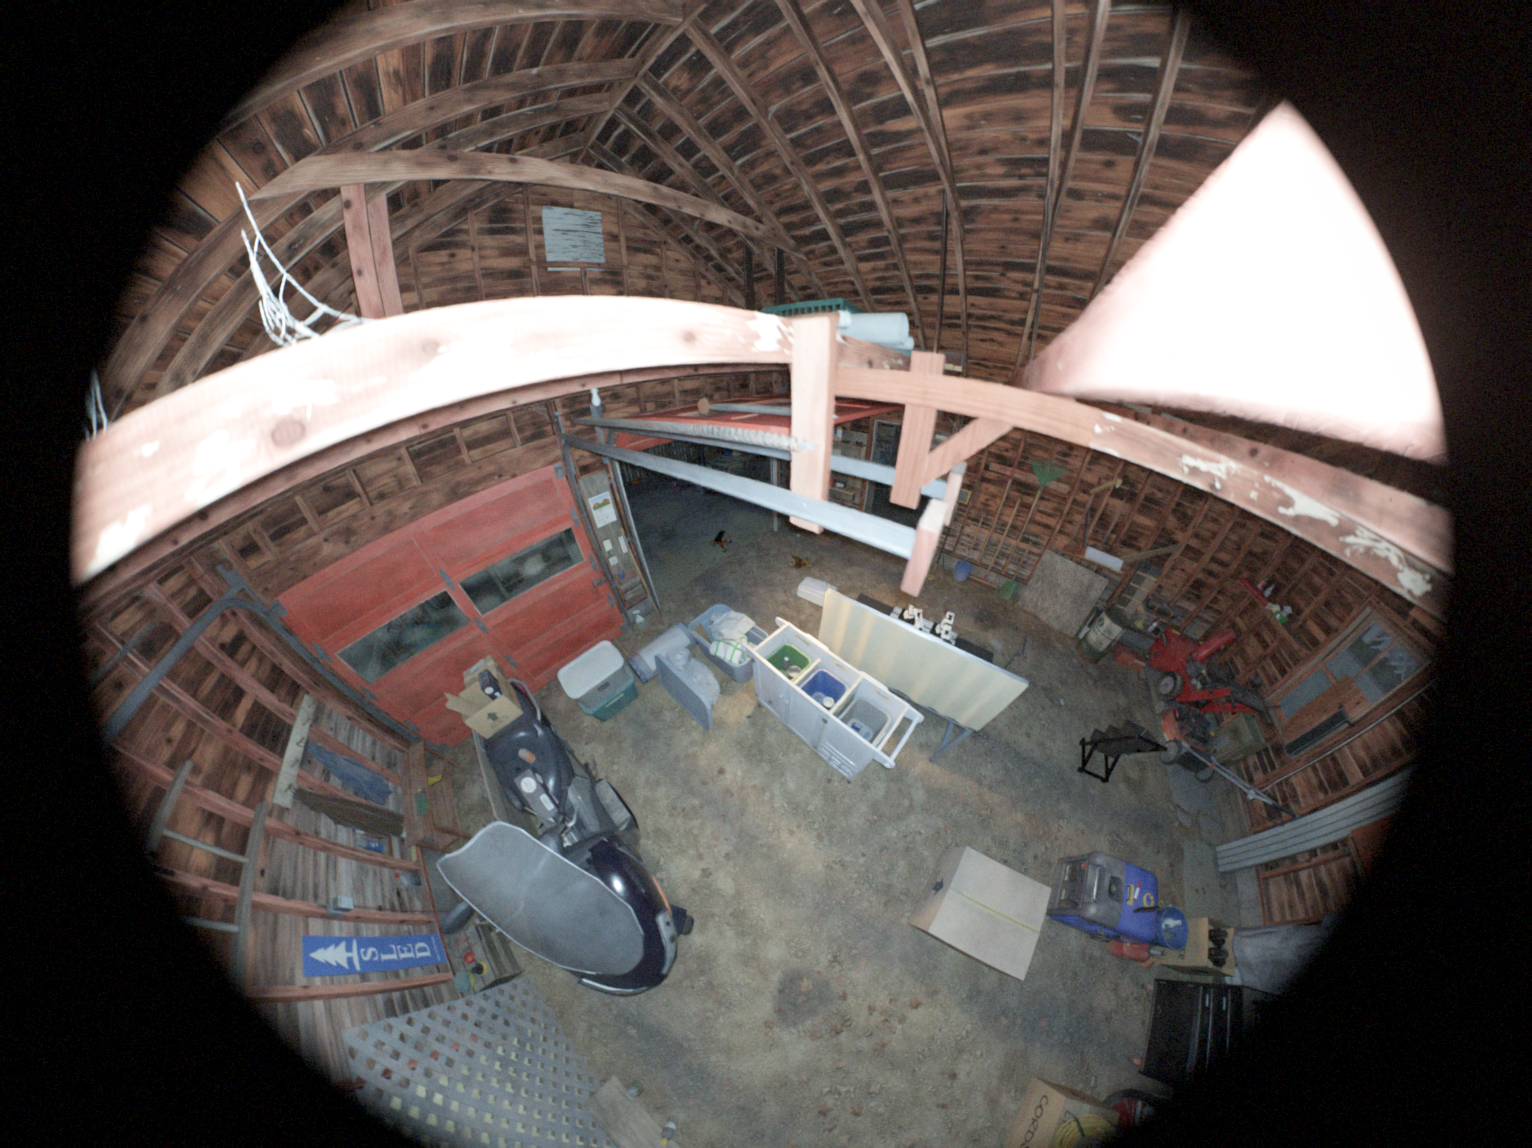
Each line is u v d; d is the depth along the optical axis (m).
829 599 1.843
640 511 6.086
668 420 1.656
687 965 0.826
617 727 2.272
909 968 0.730
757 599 3.732
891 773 1.893
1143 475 1.829
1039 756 1.709
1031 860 1.072
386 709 1.253
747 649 2.077
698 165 1.158
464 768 1.645
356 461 0.918
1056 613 2.832
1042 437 2.532
